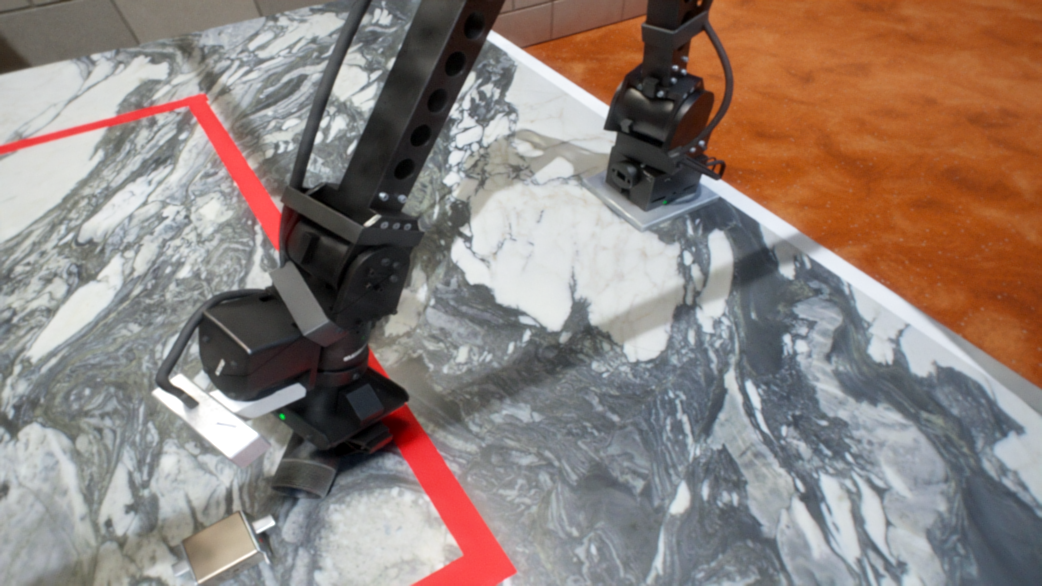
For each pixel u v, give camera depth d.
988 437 0.534
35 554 0.485
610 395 0.573
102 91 0.997
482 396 0.576
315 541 0.487
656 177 0.682
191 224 0.759
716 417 0.554
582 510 0.498
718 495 0.504
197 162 0.851
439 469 0.526
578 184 0.796
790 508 0.495
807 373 0.585
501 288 0.671
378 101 0.362
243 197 0.794
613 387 0.579
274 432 0.555
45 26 1.734
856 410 0.556
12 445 0.553
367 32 1.125
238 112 0.941
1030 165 1.996
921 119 2.197
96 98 0.982
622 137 0.687
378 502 0.507
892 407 0.557
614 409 0.563
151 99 0.975
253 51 1.083
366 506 0.505
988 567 0.461
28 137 0.907
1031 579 0.454
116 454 0.544
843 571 0.461
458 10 0.327
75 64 1.066
